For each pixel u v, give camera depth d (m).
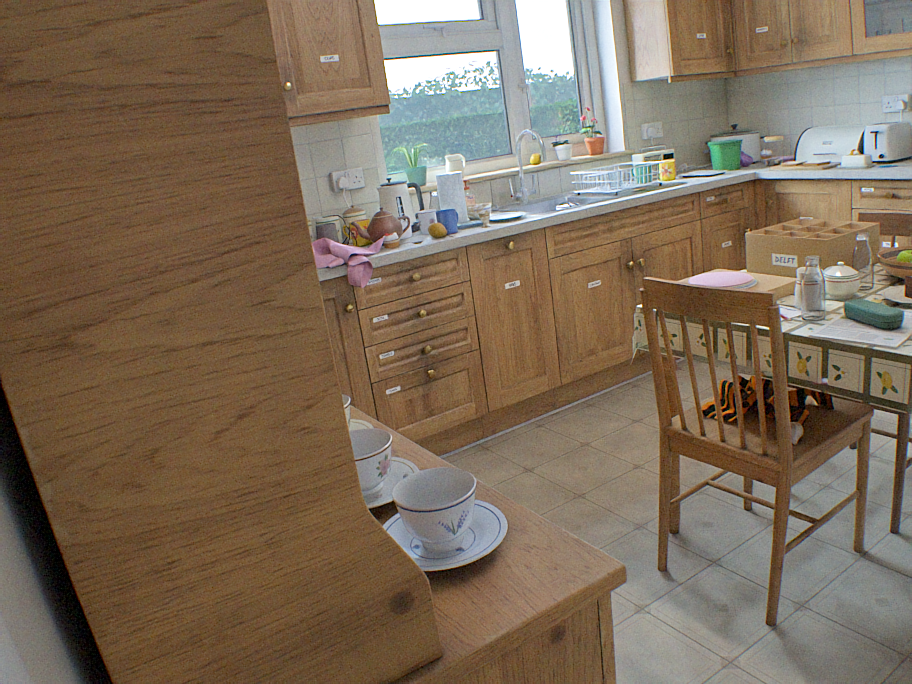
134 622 0.440
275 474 0.476
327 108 2.704
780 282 1.915
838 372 1.521
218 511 0.459
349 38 2.699
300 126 2.974
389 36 3.259
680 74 3.654
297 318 0.465
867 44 3.197
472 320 2.886
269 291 0.452
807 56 3.486
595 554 0.689
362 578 0.526
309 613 0.507
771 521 2.177
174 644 0.457
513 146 3.742
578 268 3.135
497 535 0.721
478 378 2.951
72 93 0.372
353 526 0.514
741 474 1.745
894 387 1.410
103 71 0.378
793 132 4.006
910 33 3.004
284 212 0.448
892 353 1.406
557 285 3.086
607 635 0.688
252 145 0.430
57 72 0.366
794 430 1.697
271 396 0.465
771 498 2.304
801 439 1.721
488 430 3.108
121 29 0.379
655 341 1.833
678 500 2.016
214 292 0.434
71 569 0.414
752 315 1.537
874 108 3.547
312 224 3.079
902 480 1.936
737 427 1.845
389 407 2.754
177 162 0.409
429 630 0.568
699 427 1.829
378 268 2.628
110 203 0.393
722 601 1.859
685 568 2.028
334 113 2.745
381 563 0.532
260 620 0.487
